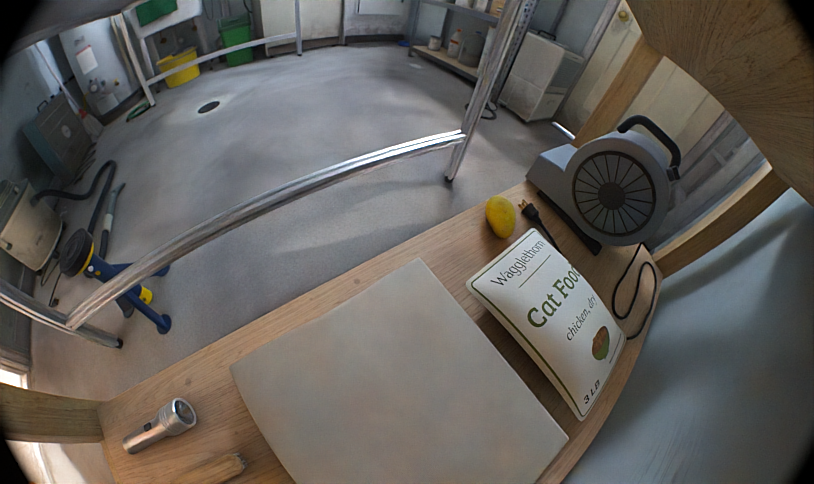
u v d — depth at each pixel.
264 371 0.222
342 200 0.734
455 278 0.380
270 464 0.195
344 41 1.645
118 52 0.579
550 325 0.283
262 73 1.235
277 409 0.203
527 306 0.298
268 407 0.202
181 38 1.076
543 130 1.300
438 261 0.391
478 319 0.349
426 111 1.127
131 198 0.585
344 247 0.651
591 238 0.472
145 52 0.745
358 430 0.209
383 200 0.760
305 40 1.470
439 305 0.300
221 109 0.950
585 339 0.273
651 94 0.778
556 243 0.460
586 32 0.861
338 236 0.665
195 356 0.241
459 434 0.221
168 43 1.018
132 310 0.406
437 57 1.490
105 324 0.351
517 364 0.319
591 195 0.417
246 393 0.203
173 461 0.147
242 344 0.270
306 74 1.247
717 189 0.433
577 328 0.280
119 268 0.328
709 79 0.153
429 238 0.411
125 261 0.468
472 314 0.352
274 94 1.065
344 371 0.241
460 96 1.321
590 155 0.380
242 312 0.505
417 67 1.530
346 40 1.655
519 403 0.246
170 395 0.199
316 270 0.602
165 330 0.416
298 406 0.211
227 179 0.709
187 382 0.218
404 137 0.964
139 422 0.154
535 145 1.156
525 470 0.198
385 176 0.819
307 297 0.324
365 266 0.365
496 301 0.313
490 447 0.214
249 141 0.828
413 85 1.304
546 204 0.520
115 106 0.814
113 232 0.497
